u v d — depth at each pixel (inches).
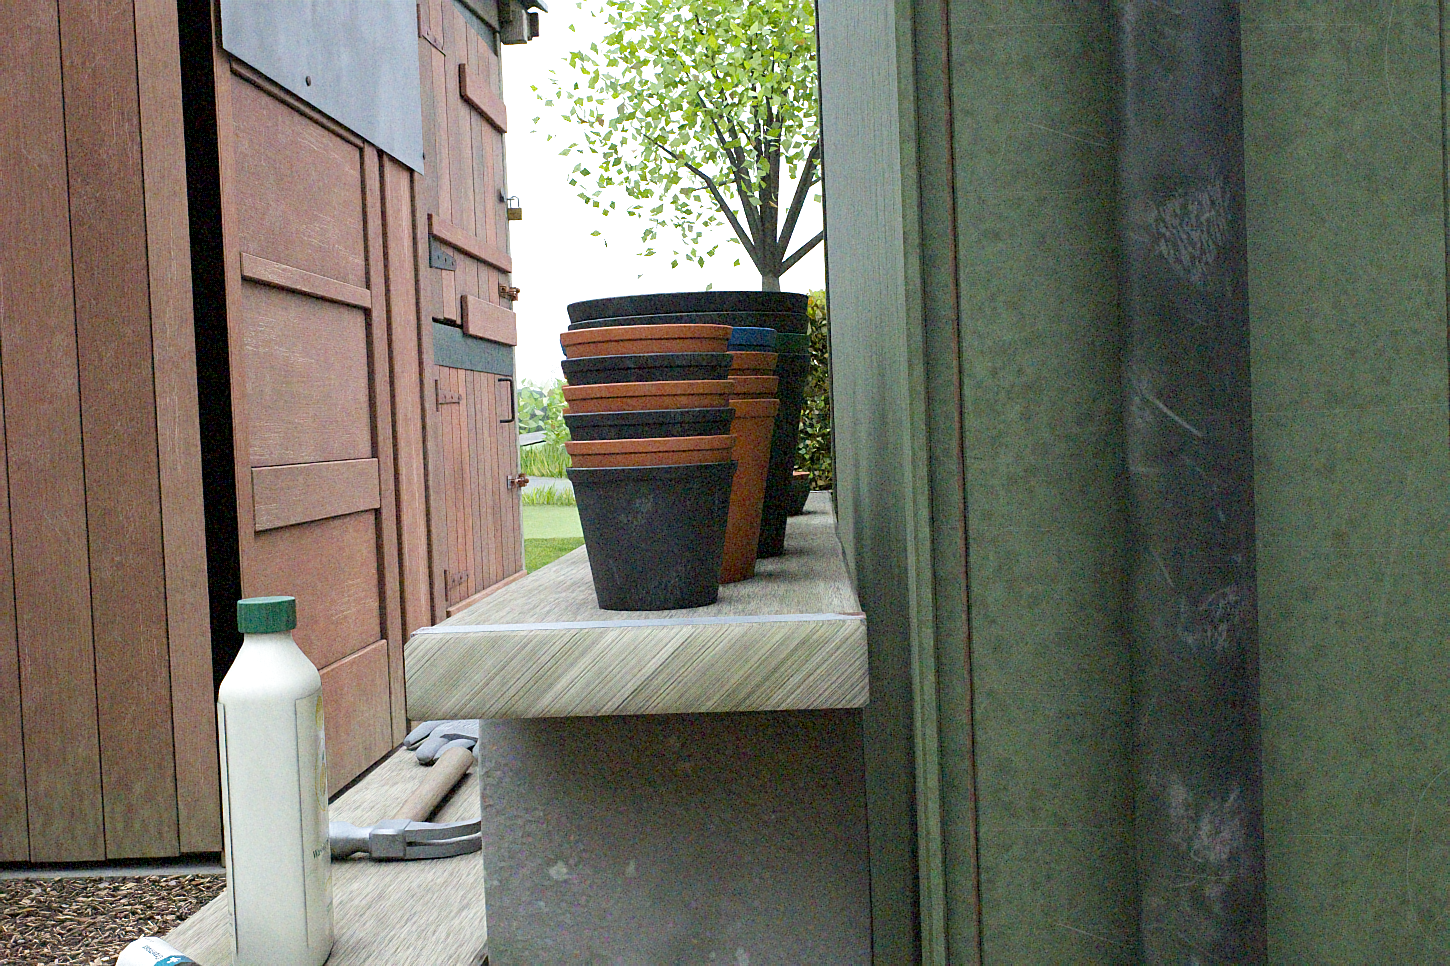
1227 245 24.30
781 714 34.38
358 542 147.49
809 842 34.43
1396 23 26.16
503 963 34.91
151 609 116.63
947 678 26.99
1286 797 26.75
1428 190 26.23
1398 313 26.34
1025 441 26.77
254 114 123.20
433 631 29.61
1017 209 26.62
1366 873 26.72
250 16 120.73
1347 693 26.62
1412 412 26.39
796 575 37.72
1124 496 25.63
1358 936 26.77
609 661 28.51
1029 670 26.91
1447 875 26.65
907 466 27.57
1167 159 24.25
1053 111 26.53
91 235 115.81
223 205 115.29
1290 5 26.24
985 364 26.75
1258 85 26.32
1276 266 26.42
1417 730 26.58
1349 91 26.24
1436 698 26.54
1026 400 26.74
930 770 26.60
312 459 134.90
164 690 116.81
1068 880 27.01
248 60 119.90
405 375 165.47
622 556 31.49
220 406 115.75
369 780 57.11
